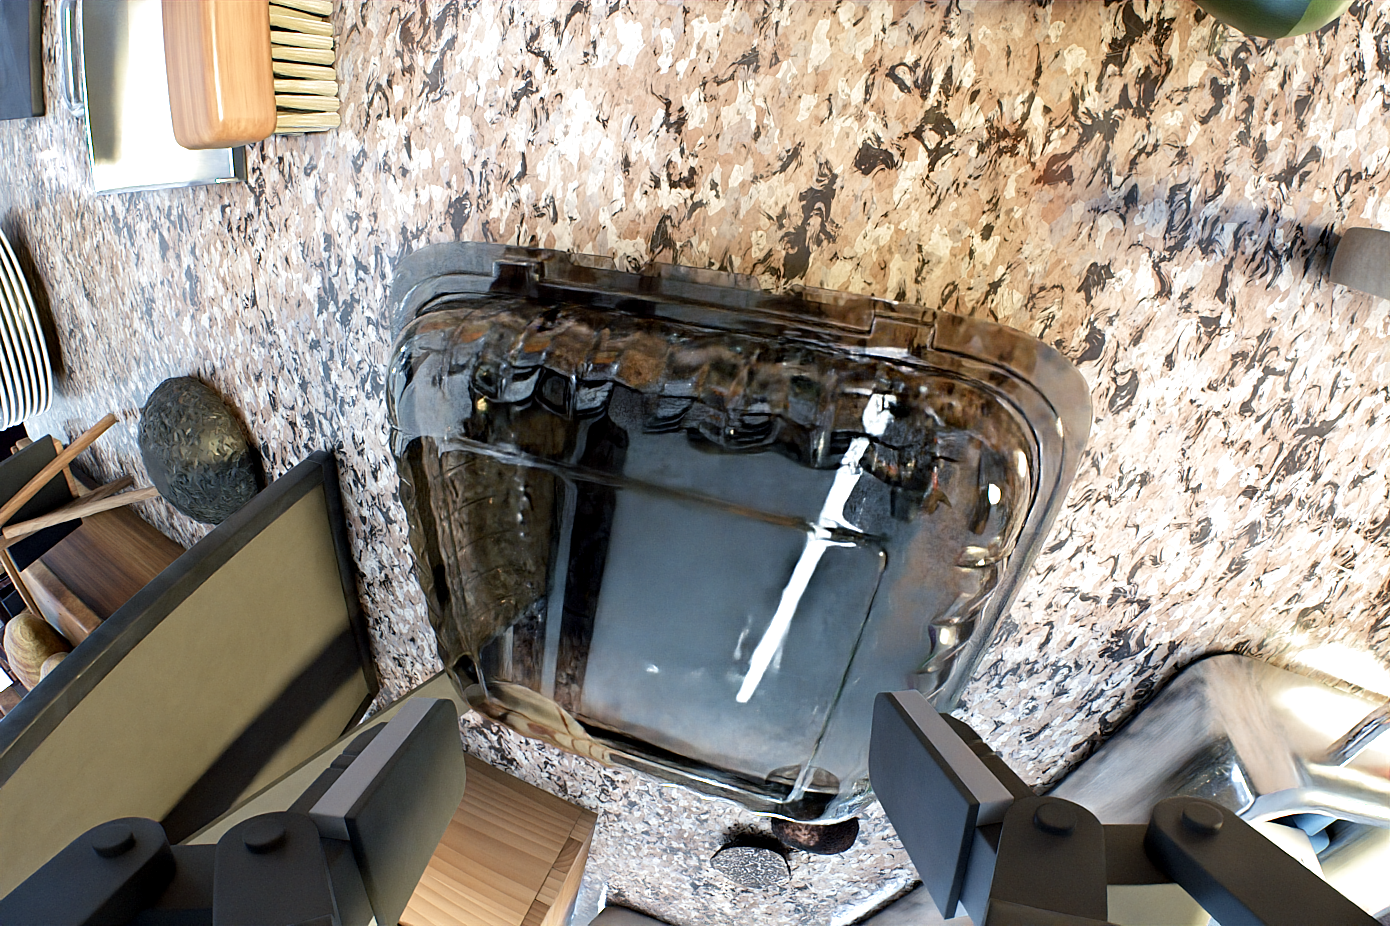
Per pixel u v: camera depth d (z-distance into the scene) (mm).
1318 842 186
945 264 161
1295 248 127
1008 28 125
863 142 151
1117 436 169
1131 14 113
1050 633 211
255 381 270
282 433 283
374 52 170
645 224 180
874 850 317
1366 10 88
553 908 336
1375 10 87
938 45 133
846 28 137
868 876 335
